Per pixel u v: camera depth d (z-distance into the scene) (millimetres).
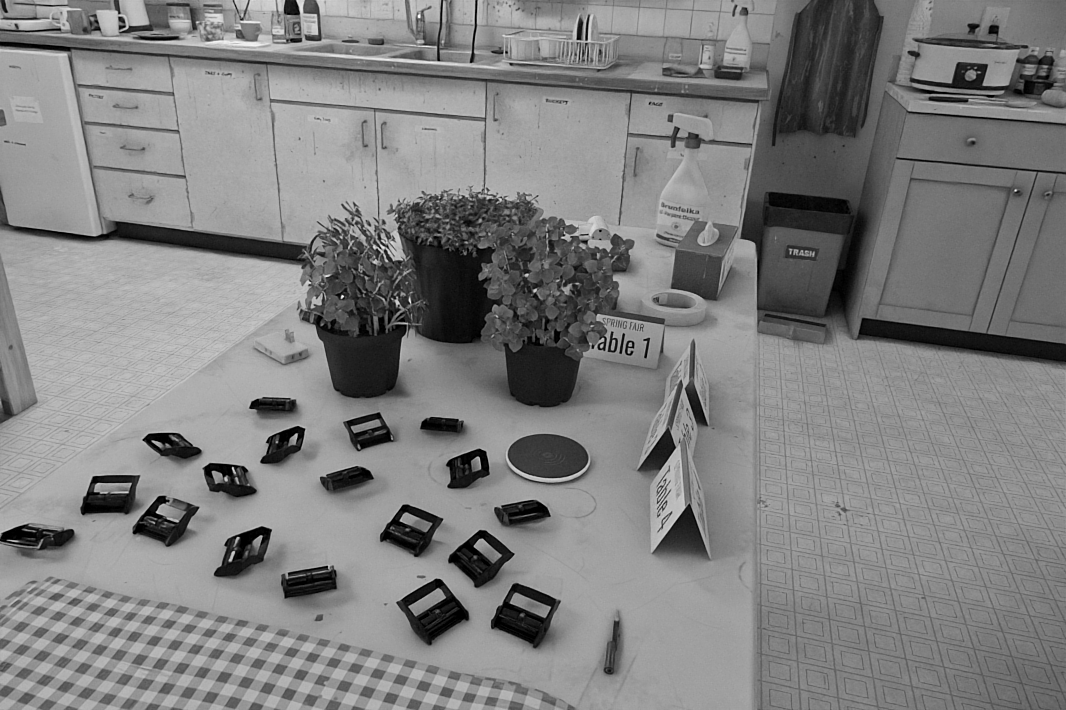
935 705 1569
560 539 828
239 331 2977
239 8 3780
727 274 1553
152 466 914
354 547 803
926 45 2873
